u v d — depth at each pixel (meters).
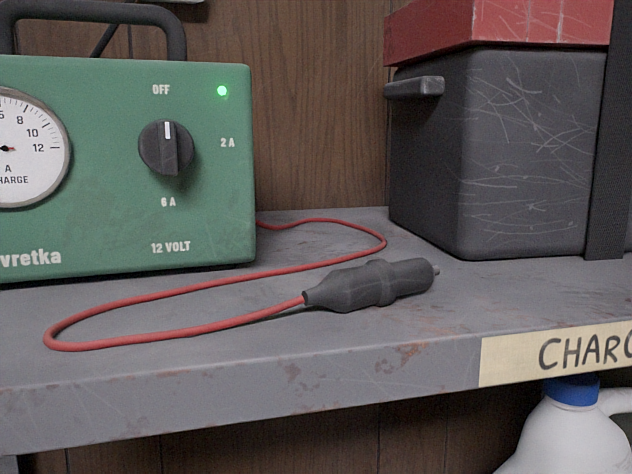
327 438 0.682
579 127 0.363
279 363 0.227
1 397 0.200
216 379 0.221
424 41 0.401
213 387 0.221
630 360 0.280
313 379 0.233
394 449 0.713
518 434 0.765
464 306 0.288
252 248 0.347
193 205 0.328
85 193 0.306
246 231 0.343
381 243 0.415
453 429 0.732
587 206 0.378
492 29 0.330
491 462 0.763
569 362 0.269
